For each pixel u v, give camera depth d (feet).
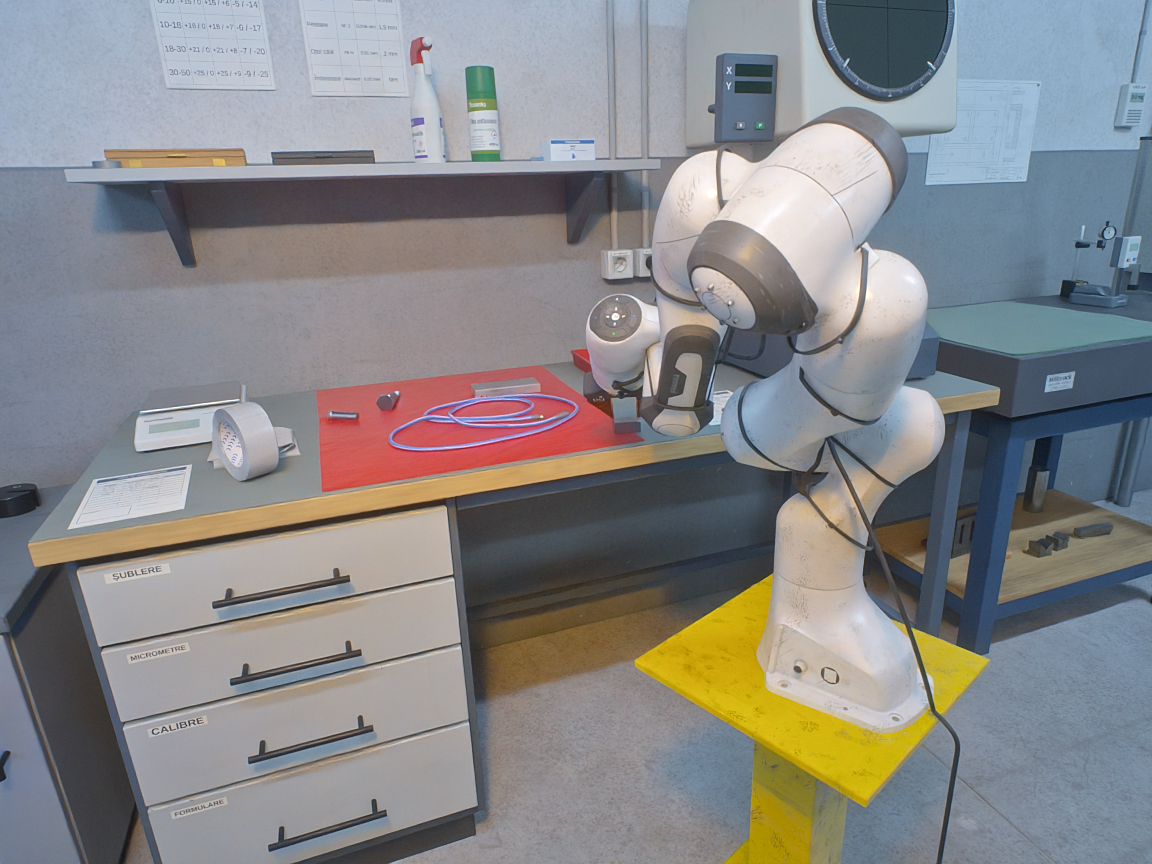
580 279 6.319
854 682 2.872
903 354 2.085
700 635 3.432
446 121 5.566
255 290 5.440
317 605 3.965
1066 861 4.707
